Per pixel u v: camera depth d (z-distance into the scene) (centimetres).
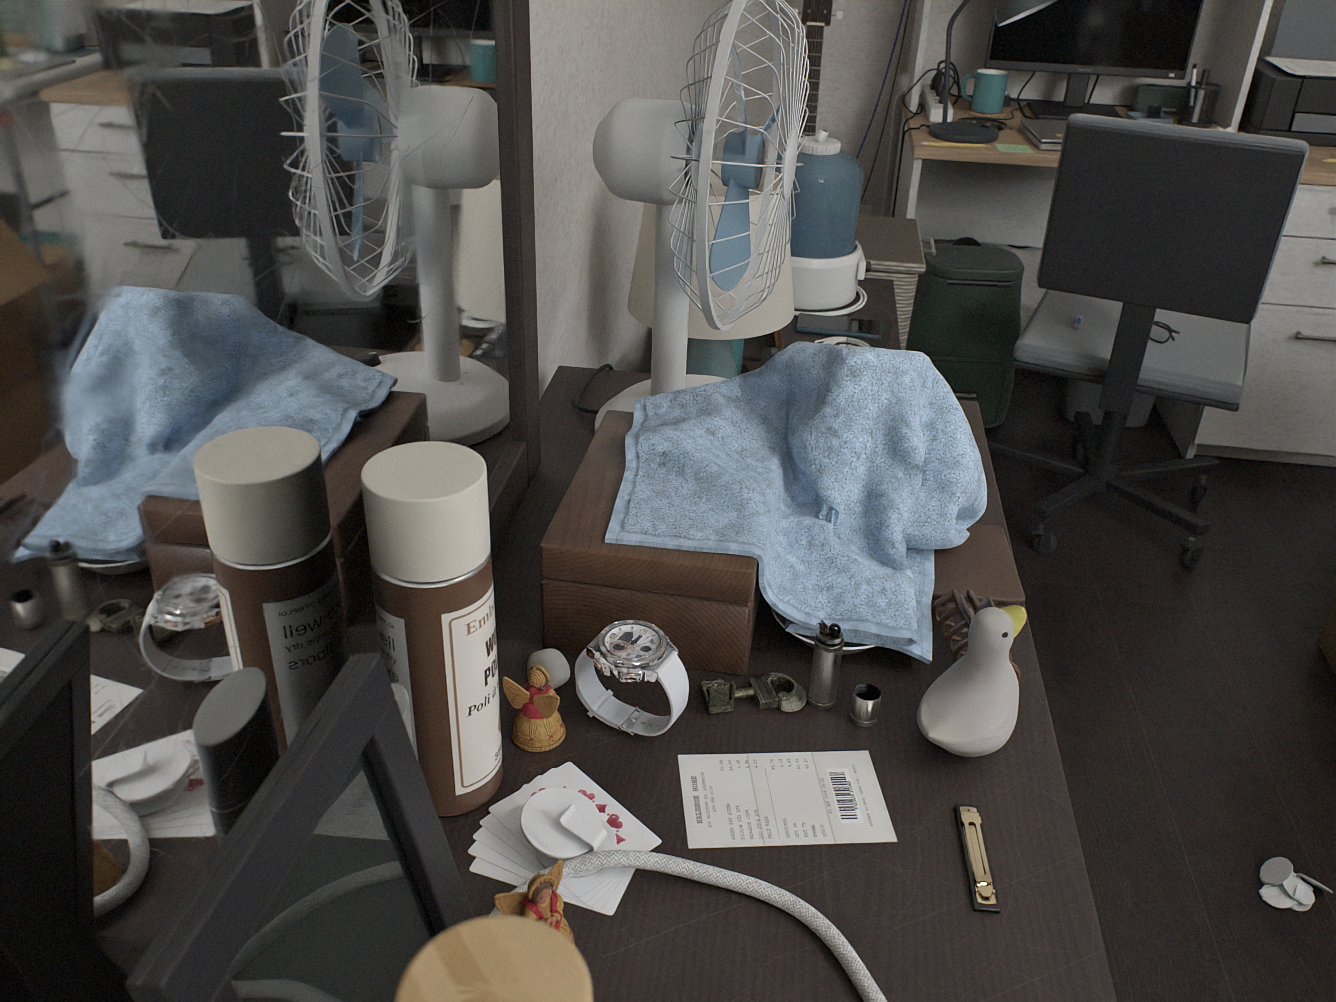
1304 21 282.7
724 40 85.6
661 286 105.1
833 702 78.5
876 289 221.8
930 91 296.0
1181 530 259.5
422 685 63.4
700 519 81.3
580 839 65.6
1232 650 221.2
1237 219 197.8
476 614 62.5
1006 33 284.7
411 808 50.1
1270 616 231.4
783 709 77.8
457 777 67.0
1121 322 216.9
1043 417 308.3
